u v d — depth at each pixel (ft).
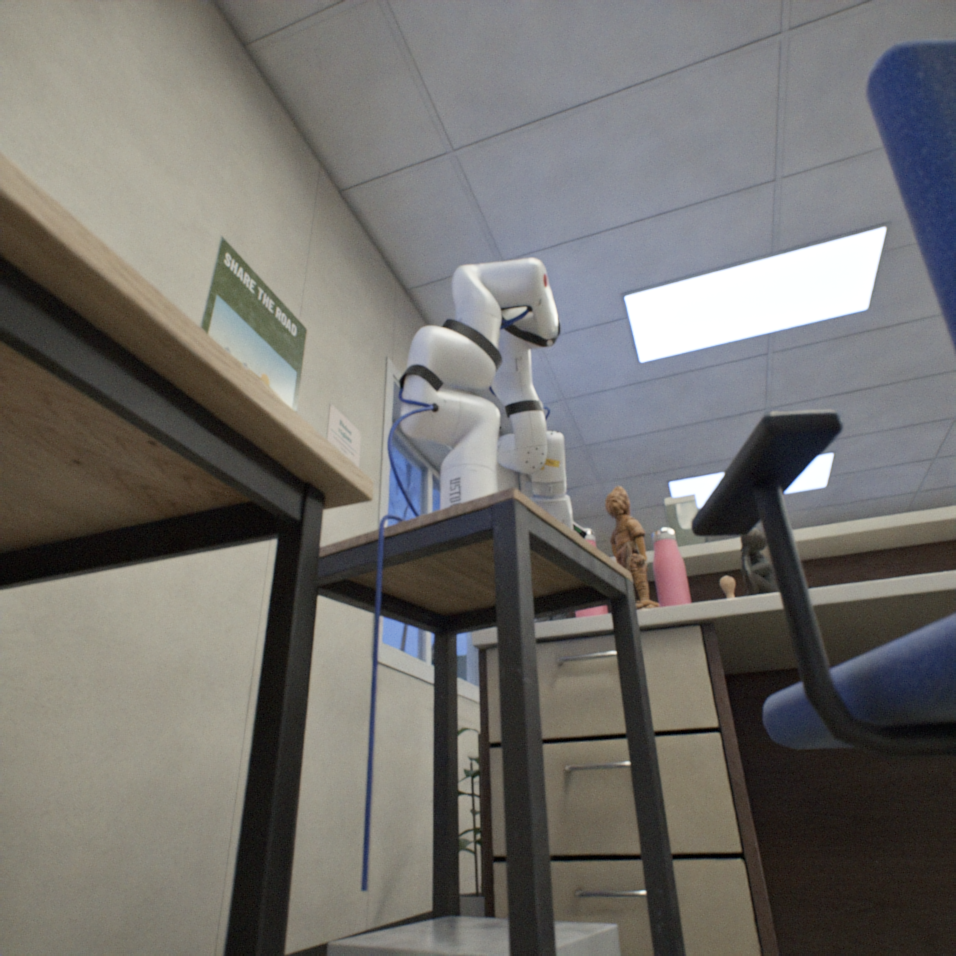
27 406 1.910
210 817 4.700
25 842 3.476
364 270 9.111
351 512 7.486
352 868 6.222
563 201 9.072
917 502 18.327
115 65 5.204
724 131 8.210
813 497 17.844
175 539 2.545
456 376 3.691
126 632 4.317
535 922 1.911
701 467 16.124
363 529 7.682
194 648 4.853
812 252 9.980
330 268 8.129
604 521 18.889
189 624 4.851
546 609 3.621
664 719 4.217
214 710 4.928
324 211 8.266
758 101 7.877
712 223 9.482
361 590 3.386
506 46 7.237
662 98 7.811
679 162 8.582
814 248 9.910
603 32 7.136
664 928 2.731
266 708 2.021
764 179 8.848
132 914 3.983
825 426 1.838
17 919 3.369
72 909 3.645
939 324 11.604
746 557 5.021
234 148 6.596
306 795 5.773
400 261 9.956
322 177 8.393
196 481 2.349
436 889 3.345
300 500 2.320
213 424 1.956
